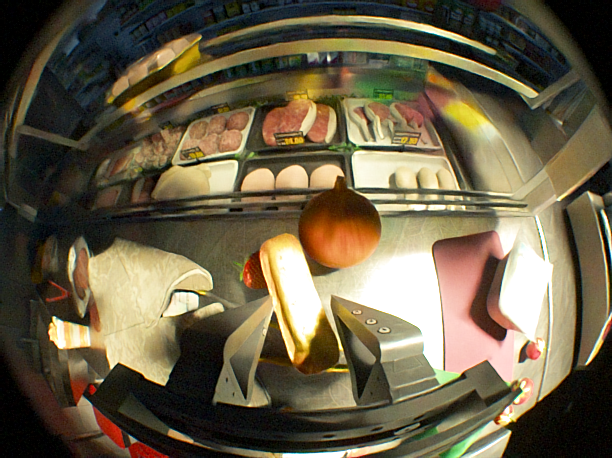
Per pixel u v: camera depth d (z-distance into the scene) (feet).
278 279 0.428
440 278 0.620
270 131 1.728
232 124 1.829
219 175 1.710
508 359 0.408
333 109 1.855
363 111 1.701
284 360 0.555
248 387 0.251
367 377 0.259
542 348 0.297
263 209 1.453
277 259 0.450
